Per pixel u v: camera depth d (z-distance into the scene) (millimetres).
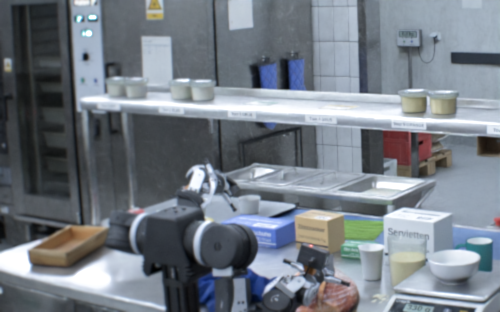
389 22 10132
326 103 3161
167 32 5244
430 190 4016
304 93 3276
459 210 7399
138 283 2865
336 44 5925
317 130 6083
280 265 3035
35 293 2936
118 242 2330
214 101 3281
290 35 5764
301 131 5884
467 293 2488
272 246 3219
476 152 9636
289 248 3219
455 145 9979
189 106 3218
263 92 3356
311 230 3161
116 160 5572
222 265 2203
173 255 2262
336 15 5895
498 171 8738
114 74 5481
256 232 3240
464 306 2460
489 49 9649
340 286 2553
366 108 3030
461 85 9851
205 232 2231
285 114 3037
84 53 5551
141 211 3537
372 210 3833
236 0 5300
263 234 3228
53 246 3190
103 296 2769
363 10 5795
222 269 2212
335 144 6035
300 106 3109
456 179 8461
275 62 5577
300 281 2337
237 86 5357
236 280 2214
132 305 2715
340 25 5892
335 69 5955
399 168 8374
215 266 2211
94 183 3519
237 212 3863
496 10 9551
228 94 3430
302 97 3282
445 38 9858
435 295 2507
